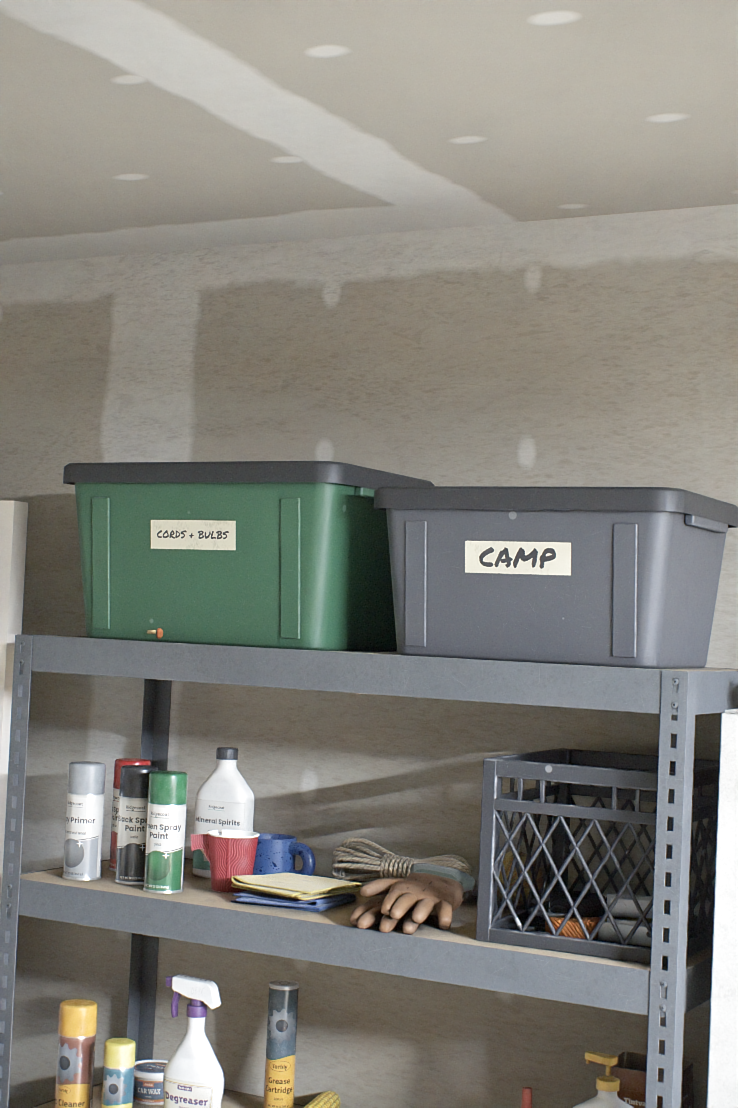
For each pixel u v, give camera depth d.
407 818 2.977
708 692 2.398
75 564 3.368
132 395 3.322
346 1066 3.008
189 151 2.583
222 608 2.755
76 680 3.350
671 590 2.441
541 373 2.899
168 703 3.232
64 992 3.322
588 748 2.820
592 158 2.522
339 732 3.053
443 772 2.947
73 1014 2.874
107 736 3.306
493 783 2.487
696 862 2.461
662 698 2.326
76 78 2.253
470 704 2.930
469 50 2.074
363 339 3.074
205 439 3.232
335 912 2.673
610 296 2.845
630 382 2.820
